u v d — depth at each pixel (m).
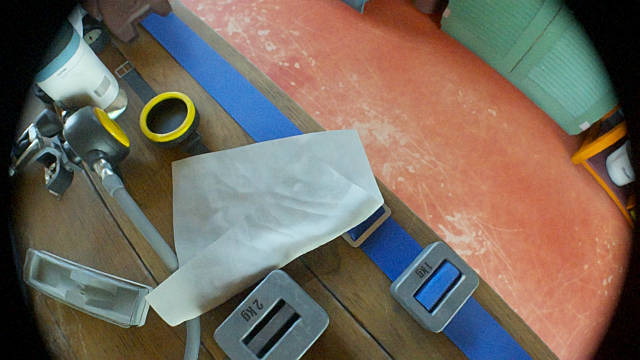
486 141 1.284
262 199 0.310
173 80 0.362
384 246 0.298
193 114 0.320
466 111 1.333
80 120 0.250
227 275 0.270
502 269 1.100
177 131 0.311
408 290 0.261
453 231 1.146
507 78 1.403
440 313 0.255
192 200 0.308
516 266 1.104
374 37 1.467
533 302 1.059
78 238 0.293
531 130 1.314
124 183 0.315
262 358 0.240
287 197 0.311
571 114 1.198
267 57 1.405
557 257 1.118
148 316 0.271
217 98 0.351
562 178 1.237
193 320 0.258
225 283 0.267
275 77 1.365
